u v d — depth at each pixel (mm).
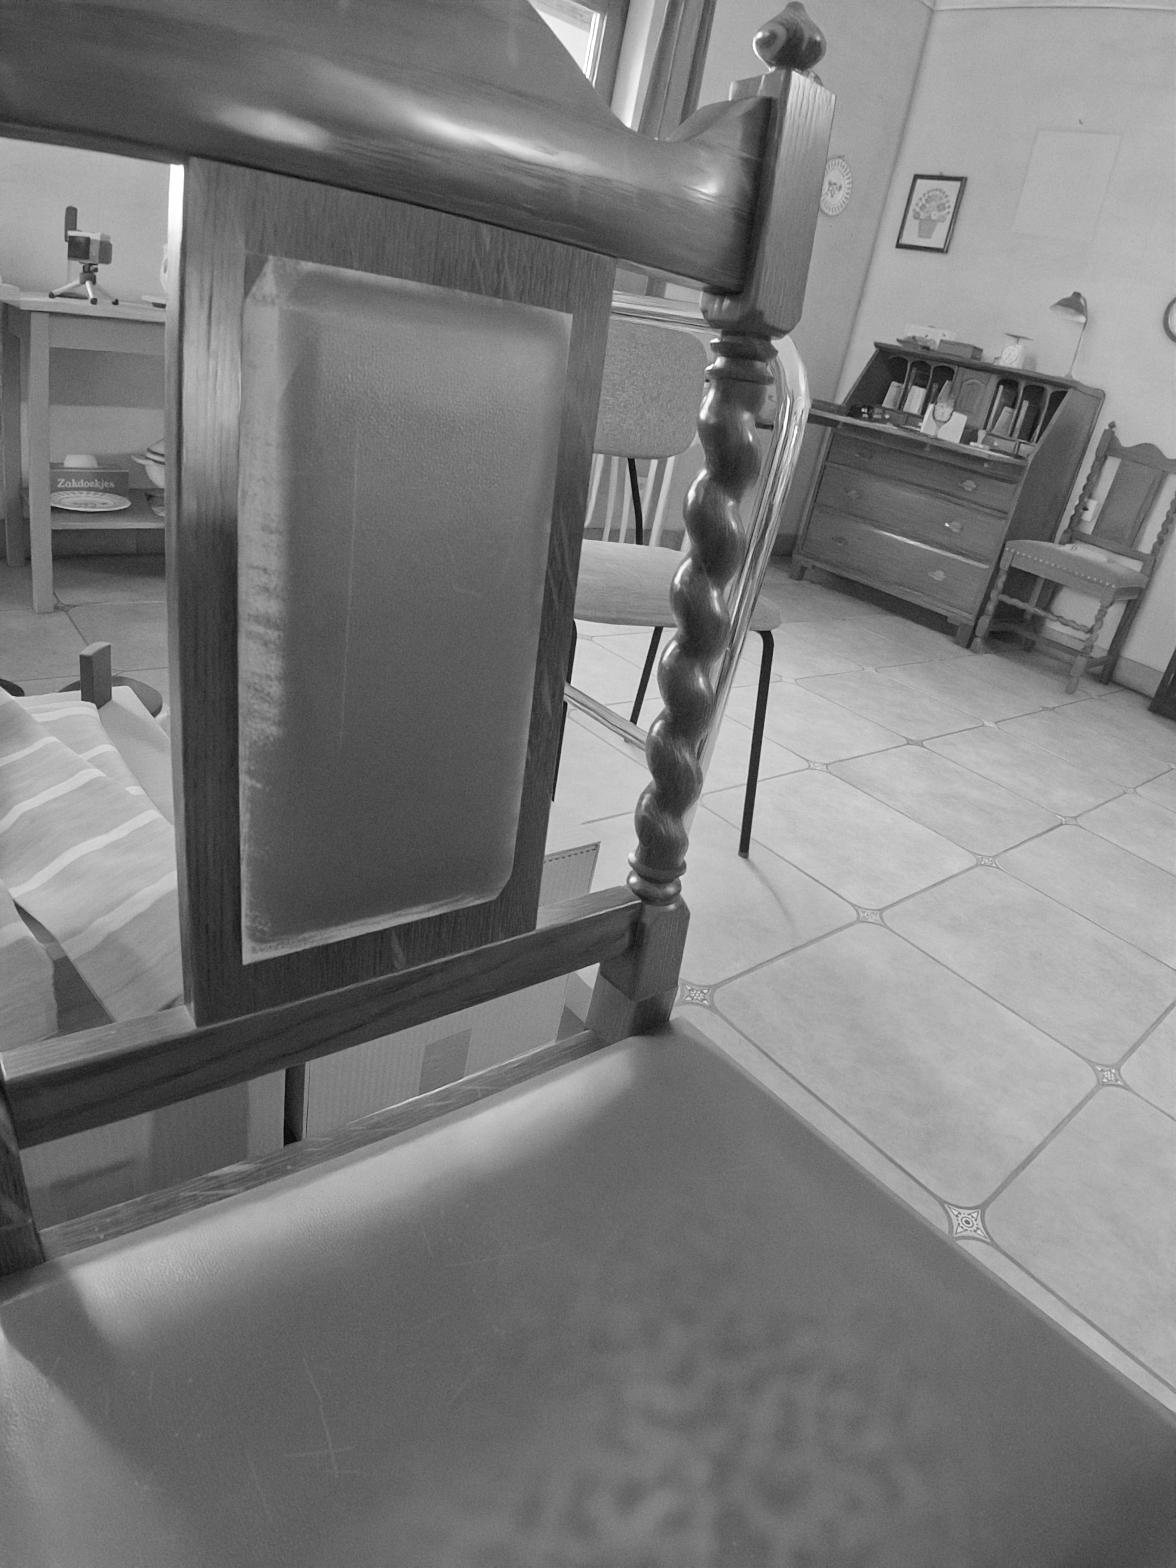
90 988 491
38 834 559
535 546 359
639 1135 431
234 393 282
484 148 299
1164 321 3180
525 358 329
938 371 3770
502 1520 270
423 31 272
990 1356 349
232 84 245
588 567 1509
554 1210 386
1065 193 3378
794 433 679
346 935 382
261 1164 422
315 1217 361
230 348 276
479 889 410
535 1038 875
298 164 265
